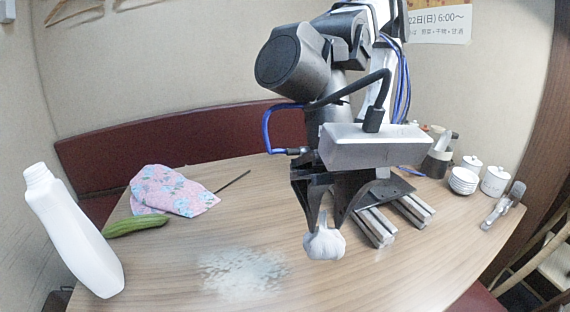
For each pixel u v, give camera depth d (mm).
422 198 467
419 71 713
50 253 563
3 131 371
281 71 157
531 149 339
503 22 325
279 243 373
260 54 175
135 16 710
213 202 486
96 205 868
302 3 964
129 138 907
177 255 336
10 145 414
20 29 366
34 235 491
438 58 606
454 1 449
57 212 164
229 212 458
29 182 133
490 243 294
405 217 412
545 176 300
